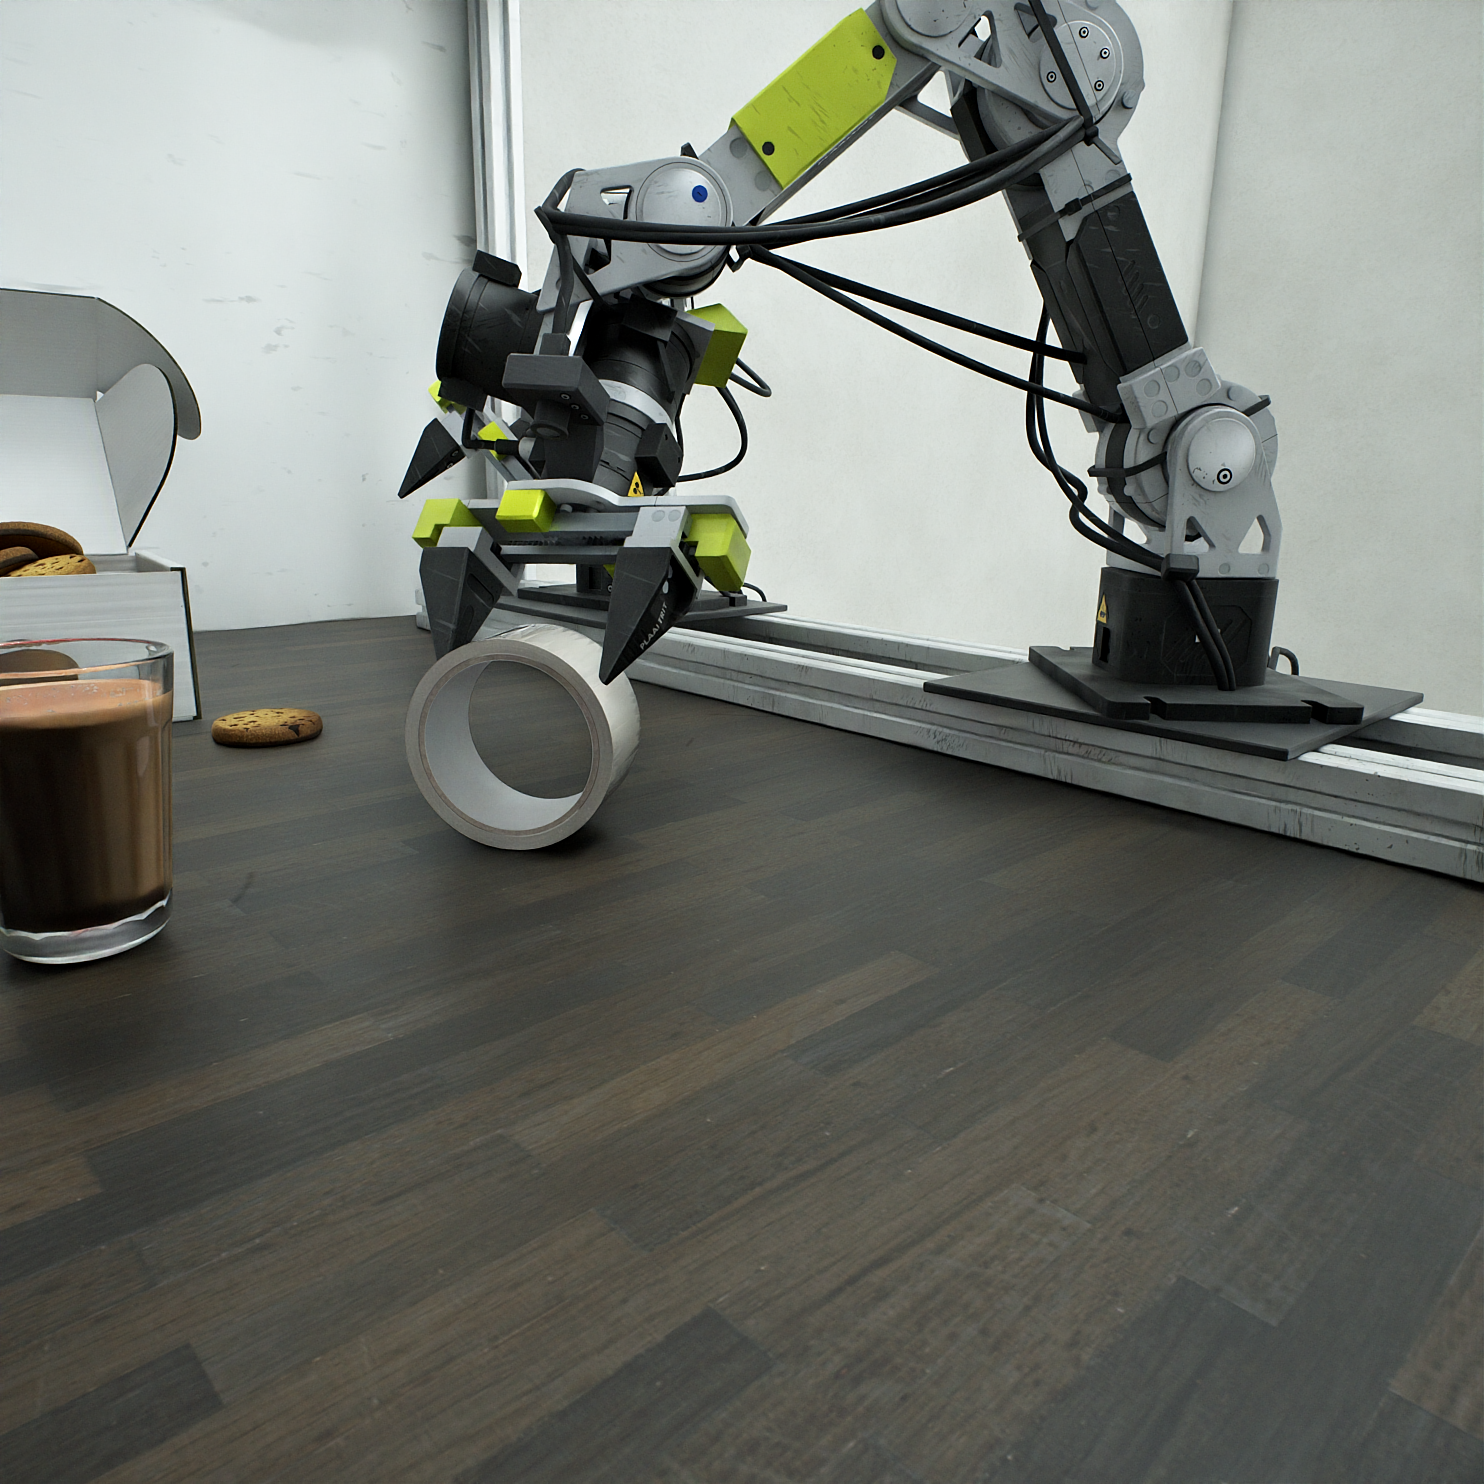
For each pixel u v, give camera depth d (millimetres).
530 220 1294
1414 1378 201
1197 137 2301
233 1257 227
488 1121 276
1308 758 493
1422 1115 285
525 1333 208
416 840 482
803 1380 199
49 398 800
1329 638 2349
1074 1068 305
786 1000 342
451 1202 245
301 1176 253
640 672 849
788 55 1511
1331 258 2232
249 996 338
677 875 446
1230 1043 320
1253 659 578
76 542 715
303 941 378
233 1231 234
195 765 595
